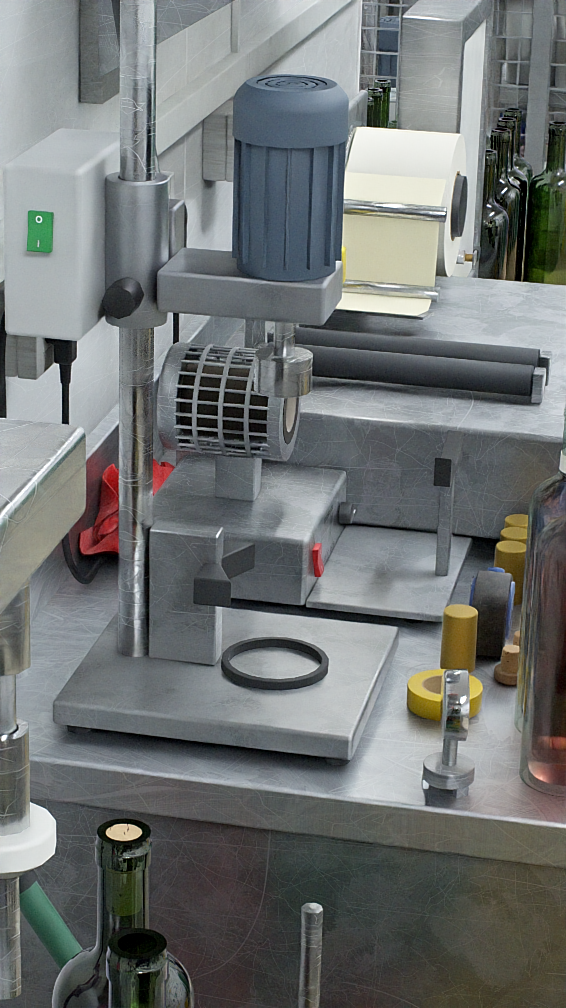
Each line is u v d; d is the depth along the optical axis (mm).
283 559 2164
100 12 2234
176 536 1966
